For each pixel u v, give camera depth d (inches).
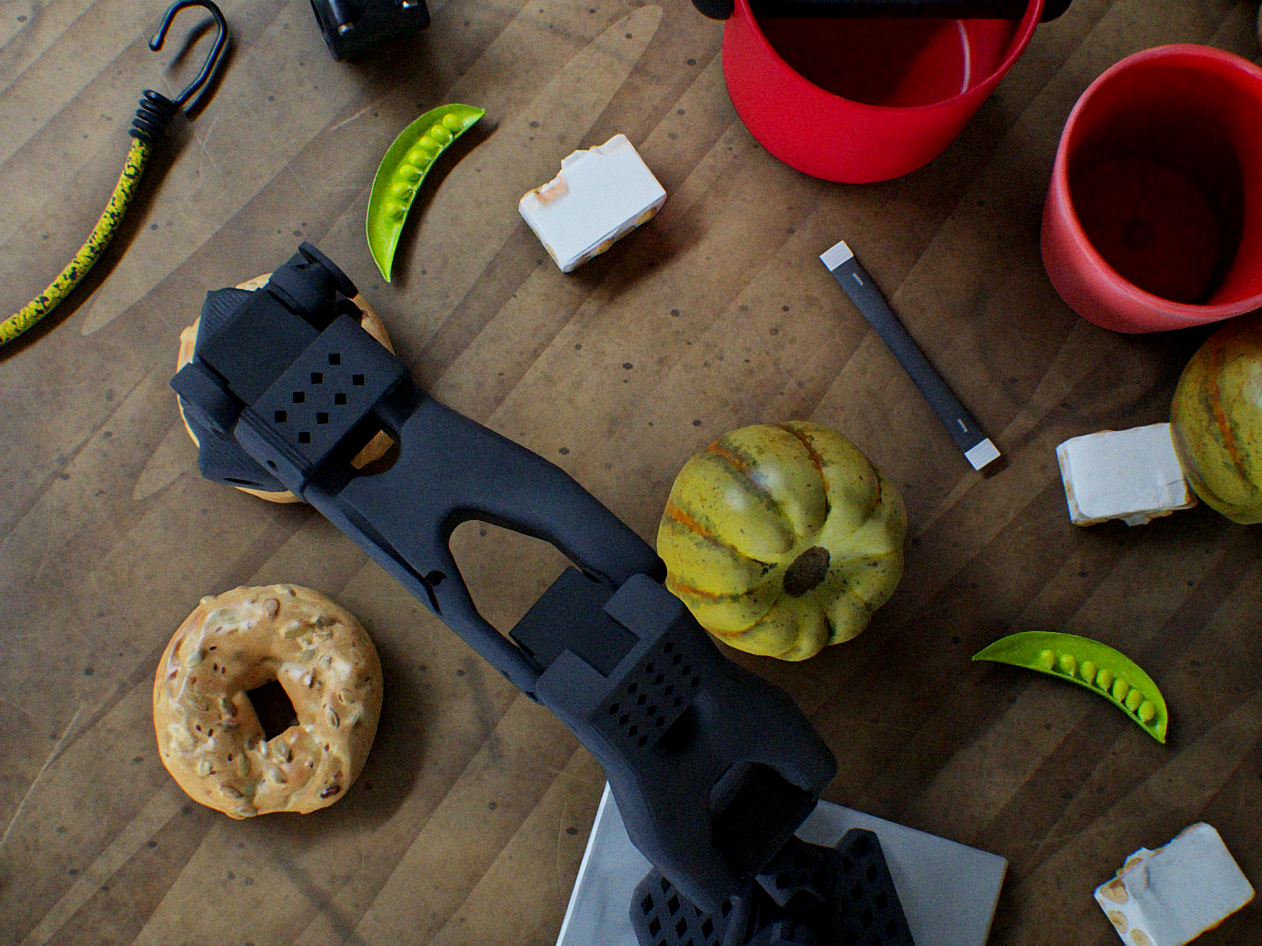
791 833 32.44
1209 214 38.87
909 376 38.47
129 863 36.42
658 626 27.74
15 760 36.62
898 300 38.69
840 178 38.30
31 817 36.47
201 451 31.85
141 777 36.67
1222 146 37.60
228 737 35.79
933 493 38.13
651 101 39.10
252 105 38.74
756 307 38.55
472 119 38.72
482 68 39.06
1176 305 34.96
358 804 36.76
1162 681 37.76
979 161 39.20
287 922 36.38
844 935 35.59
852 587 35.23
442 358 38.13
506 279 38.42
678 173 38.90
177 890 36.38
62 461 37.51
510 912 36.58
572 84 39.09
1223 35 39.83
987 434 38.35
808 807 32.51
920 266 38.82
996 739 37.45
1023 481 38.24
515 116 38.94
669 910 35.53
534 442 37.95
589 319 38.37
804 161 37.95
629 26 39.32
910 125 35.26
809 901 33.62
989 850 37.12
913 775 37.28
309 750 35.92
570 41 39.22
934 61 39.14
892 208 38.97
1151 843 37.27
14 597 37.08
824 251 38.78
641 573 28.81
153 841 36.50
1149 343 38.77
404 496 28.86
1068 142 35.33
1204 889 36.38
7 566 37.16
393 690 37.11
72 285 37.78
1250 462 35.44
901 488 38.12
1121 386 38.62
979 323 38.69
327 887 36.50
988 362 38.58
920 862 36.48
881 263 38.79
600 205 37.89
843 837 36.20
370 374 28.81
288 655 36.16
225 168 38.52
